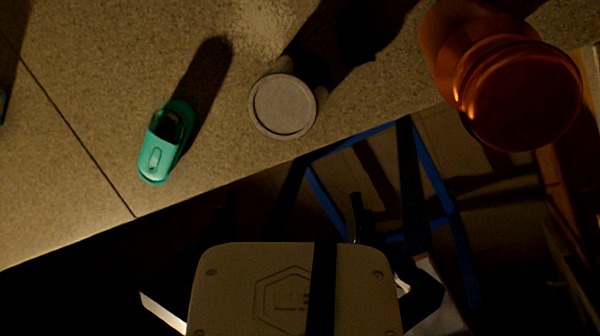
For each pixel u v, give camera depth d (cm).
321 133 53.3
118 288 207.6
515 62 22.1
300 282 20.3
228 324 18.2
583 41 43.6
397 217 162.0
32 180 65.2
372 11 45.8
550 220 139.4
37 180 65.1
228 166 57.9
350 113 51.5
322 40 48.1
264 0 47.3
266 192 167.2
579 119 70.0
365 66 48.6
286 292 19.8
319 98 42.5
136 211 64.4
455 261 166.4
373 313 19.0
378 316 18.9
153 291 22.3
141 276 200.9
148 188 62.0
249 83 52.0
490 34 28.0
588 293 111.7
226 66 51.5
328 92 50.5
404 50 47.1
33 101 58.6
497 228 156.7
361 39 45.5
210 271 21.1
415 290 22.9
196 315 18.7
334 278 20.1
